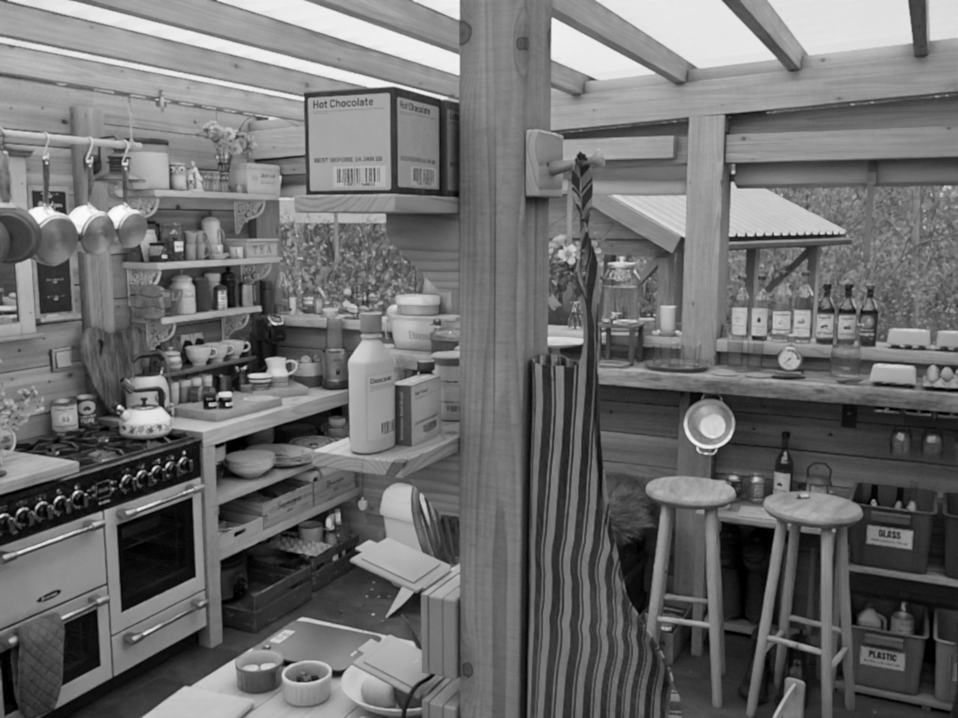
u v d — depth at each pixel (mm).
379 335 1140
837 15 3166
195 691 1729
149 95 3597
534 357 1216
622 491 4031
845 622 3347
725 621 4019
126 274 4176
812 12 3106
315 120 1097
